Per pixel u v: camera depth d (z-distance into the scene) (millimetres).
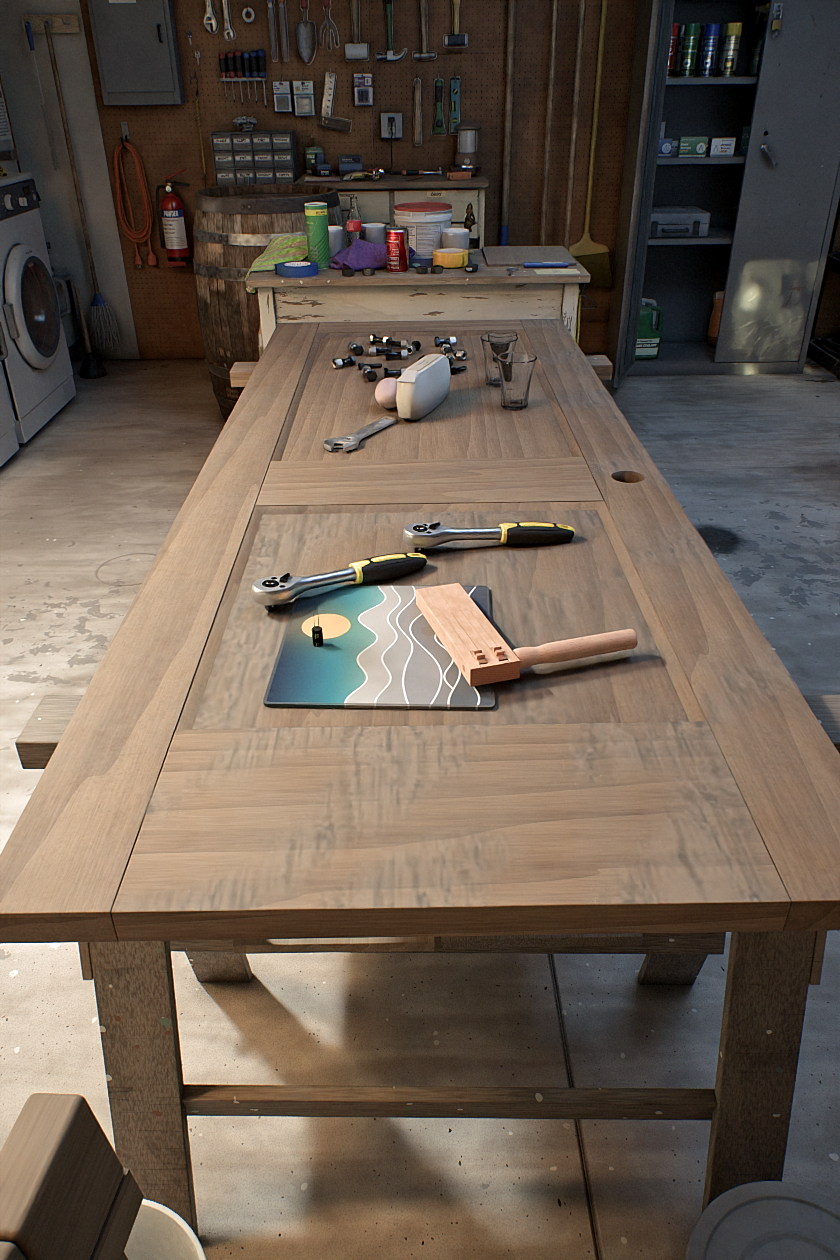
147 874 750
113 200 4542
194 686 986
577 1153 1279
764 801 817
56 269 4708
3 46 4200
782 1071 1079
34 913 717
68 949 1590
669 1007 1477
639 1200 1225
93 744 898
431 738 900
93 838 786
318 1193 1237
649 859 758
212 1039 1438
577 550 1275
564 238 4453
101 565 2851
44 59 4228
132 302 4797
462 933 734
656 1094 1107
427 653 1043
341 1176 1256
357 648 1054
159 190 4520
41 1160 373
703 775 848
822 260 4302
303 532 1336
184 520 1353
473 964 1553
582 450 1586
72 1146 385
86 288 4758
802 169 4099
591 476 1483
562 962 1555
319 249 2725
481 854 765
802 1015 1056
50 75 4262
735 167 4476
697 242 4305
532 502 1400
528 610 1133
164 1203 1154
